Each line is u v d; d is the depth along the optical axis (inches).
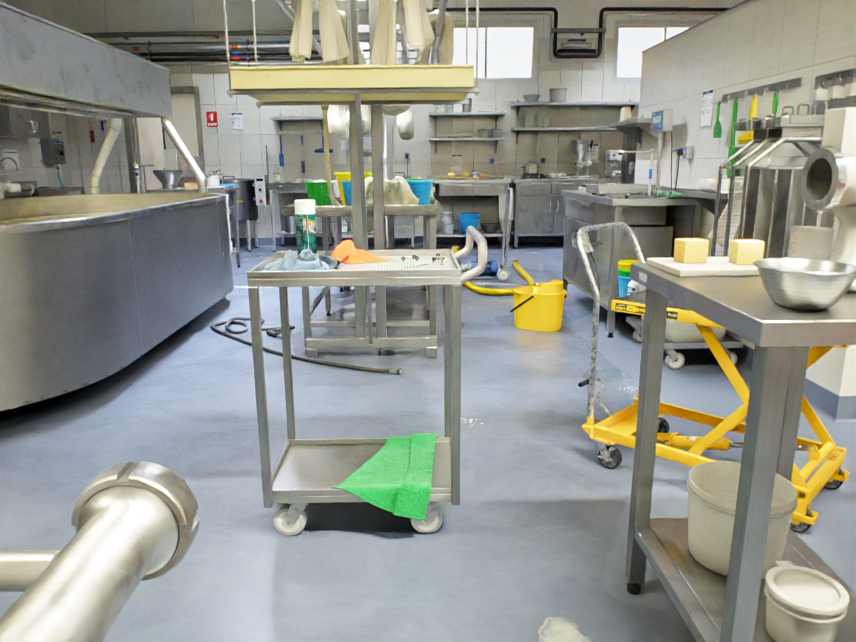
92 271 114.49
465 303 206.69
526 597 66.01
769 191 103.14
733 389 126.03
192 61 338.02
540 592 66.76
